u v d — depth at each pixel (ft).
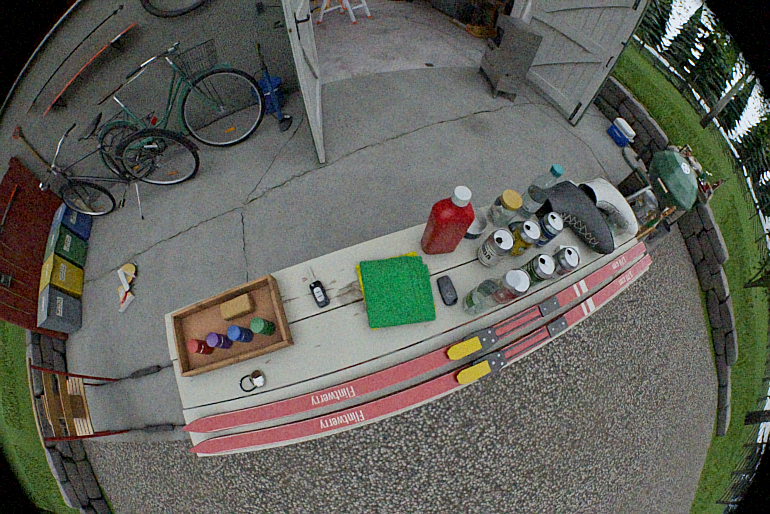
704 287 4.626
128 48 2.245
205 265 4.656
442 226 1.720
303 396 1.787
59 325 3.115
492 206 2.219
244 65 4.907
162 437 3.440
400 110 6.113
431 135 5.815
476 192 5.299
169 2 1.906
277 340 1.954
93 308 4.176
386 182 5.306
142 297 4.377
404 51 7.434
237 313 1.904
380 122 5.928
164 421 3.570
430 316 2.003
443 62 7.226
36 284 2.574
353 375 1.907
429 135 5.812
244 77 4.261
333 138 5.719
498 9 7.606
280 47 4.879
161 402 3.697
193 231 4.901
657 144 5.236
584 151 6.097
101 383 3.576
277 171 5.391
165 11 2.037
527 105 6.607
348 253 2.213
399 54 7.324
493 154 5.704
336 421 1.728
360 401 1.845
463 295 2.120
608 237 1.997
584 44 3.981
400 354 1.965
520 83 5.811
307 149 5.600
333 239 4.872
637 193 4.094
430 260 2.209
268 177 5.337
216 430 1.629
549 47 5.175
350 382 1.815
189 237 4.854
